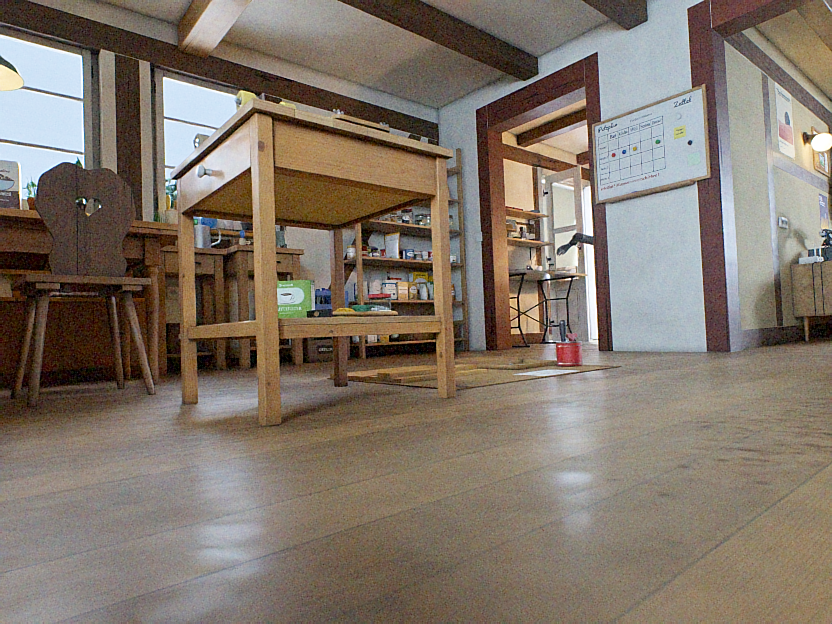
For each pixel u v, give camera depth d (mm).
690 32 3403
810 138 4640
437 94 4934
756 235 3783
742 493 619
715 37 3336
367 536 533
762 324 3769
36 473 850
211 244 3506
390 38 3961
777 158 4178
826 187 5106
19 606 418
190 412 1490
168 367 3544
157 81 3648
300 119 1287
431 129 5208
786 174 4312
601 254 3904
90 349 2896
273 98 4136
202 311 3677
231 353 3631
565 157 6674
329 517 593
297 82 4279
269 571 462
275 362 1227
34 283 1840
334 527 561
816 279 4125
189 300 1696
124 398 1929
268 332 1220
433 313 5103
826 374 1817
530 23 3836
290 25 3745
